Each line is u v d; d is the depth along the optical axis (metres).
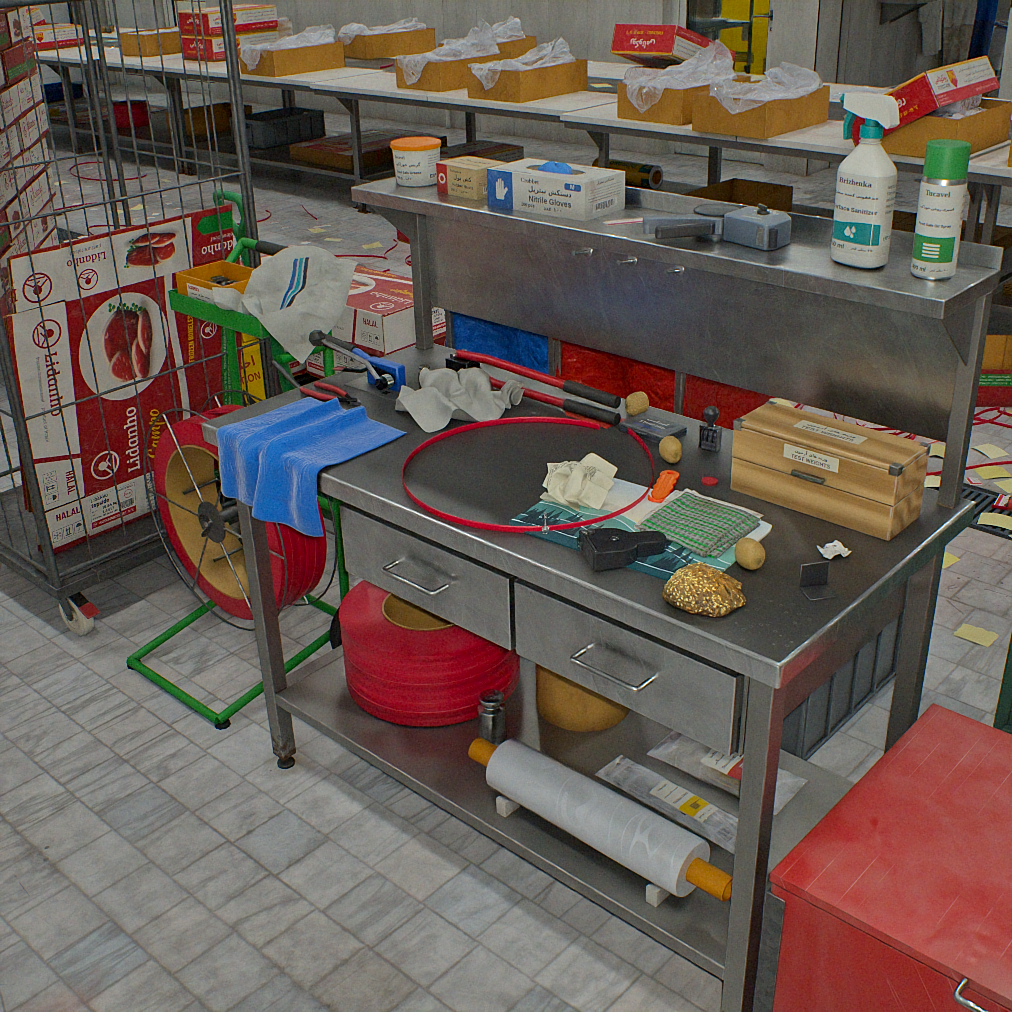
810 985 1.765
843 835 1.802
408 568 2.169
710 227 2.025
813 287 1.862
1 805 2.725
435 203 2.364
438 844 2.582
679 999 2.196
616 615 1.798
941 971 1.582
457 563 2.066
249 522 2.517
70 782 2.794
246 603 3.065
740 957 1.942
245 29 8.600
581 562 1.880
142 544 3.415
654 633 1.756
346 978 2.261
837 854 1.767
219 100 12.763
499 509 2.050
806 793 2.366
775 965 1.799
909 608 2.114
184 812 2.693
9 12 5.724
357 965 2.289
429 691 2.548
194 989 2.244
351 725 2.605
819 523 1.973
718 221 2.037
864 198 1.823
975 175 4.685
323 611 3.270
